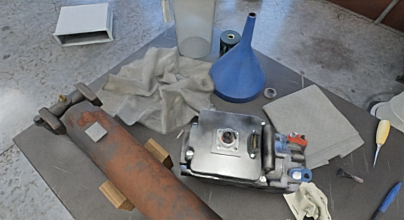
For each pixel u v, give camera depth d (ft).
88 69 5.680
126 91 1.675
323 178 1.387
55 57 5.883
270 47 6.208
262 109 1.650
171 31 2.094
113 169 1.025
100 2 7.192
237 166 0.979
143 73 1.654
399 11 6.359
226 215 1.268
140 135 1.523
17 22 6.607
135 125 1.563
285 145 1.121
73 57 5.893
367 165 1.436
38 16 6.770
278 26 6.693
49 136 1.509
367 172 1.411
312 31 6.596
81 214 1.259
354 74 5.728
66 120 1.179
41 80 5.469
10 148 4.531
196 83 1.614
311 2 7.369
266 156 0.980
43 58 5.858
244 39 1.368
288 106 1.616
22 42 6.163
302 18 6.914
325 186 1.362
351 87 5.501
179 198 0.950
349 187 1.361
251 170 0.971
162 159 1.186
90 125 1.117
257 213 1.276
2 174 4.253
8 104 5.088
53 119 1.212
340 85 5.529
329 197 1.328
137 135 1.523
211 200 1.309
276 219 1.261
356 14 7.063
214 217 0.949
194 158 0.996
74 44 6.130
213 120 1.101
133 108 1.620
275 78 1.809
